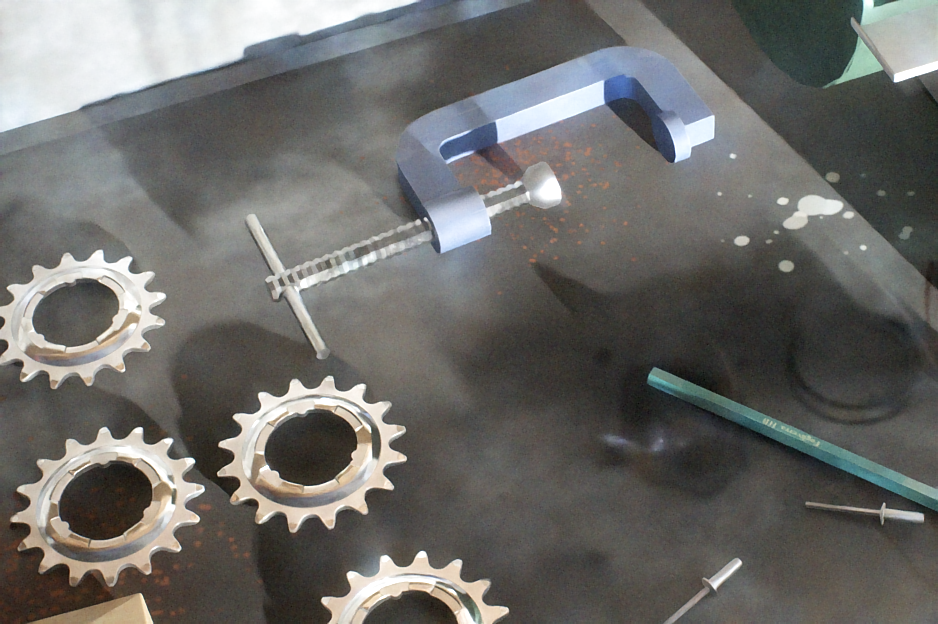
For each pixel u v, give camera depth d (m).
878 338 0.768
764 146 0.839
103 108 0.873
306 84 0.877
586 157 0.839
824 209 0.813
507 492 0.729
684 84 0.846
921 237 0.801
